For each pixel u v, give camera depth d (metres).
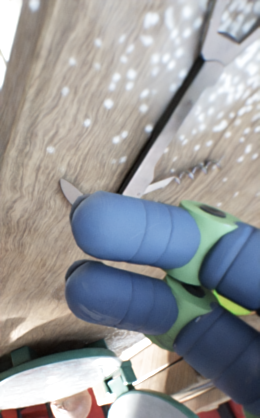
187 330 0.065
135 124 0.146
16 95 0.129
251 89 0.145
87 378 0.434
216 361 0.062
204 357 0.064
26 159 0.148
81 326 0.350
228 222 0.060
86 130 0.142
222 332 0.062
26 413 2.201
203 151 0.172
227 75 0.136
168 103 0.141
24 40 0.120
